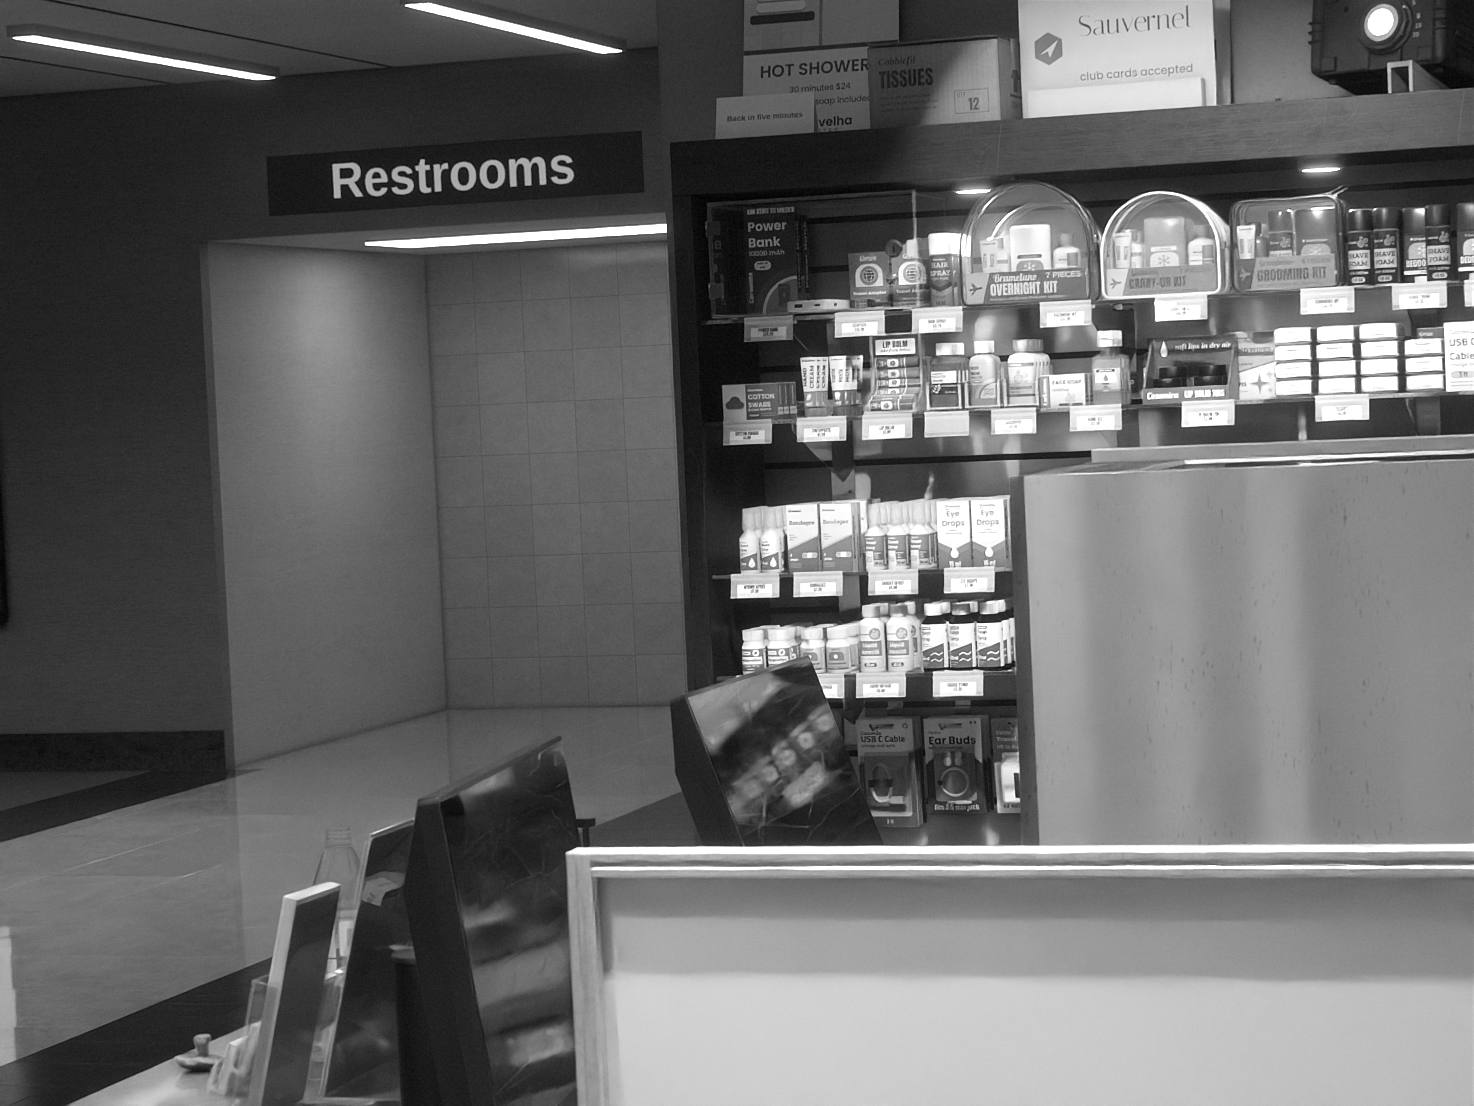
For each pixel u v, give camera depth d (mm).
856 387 5132
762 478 5396
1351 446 3753
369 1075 3644
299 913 3386
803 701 4492
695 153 5080
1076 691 3466
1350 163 5043
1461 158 5044
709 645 5120
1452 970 2501
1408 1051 2514
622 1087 2696
